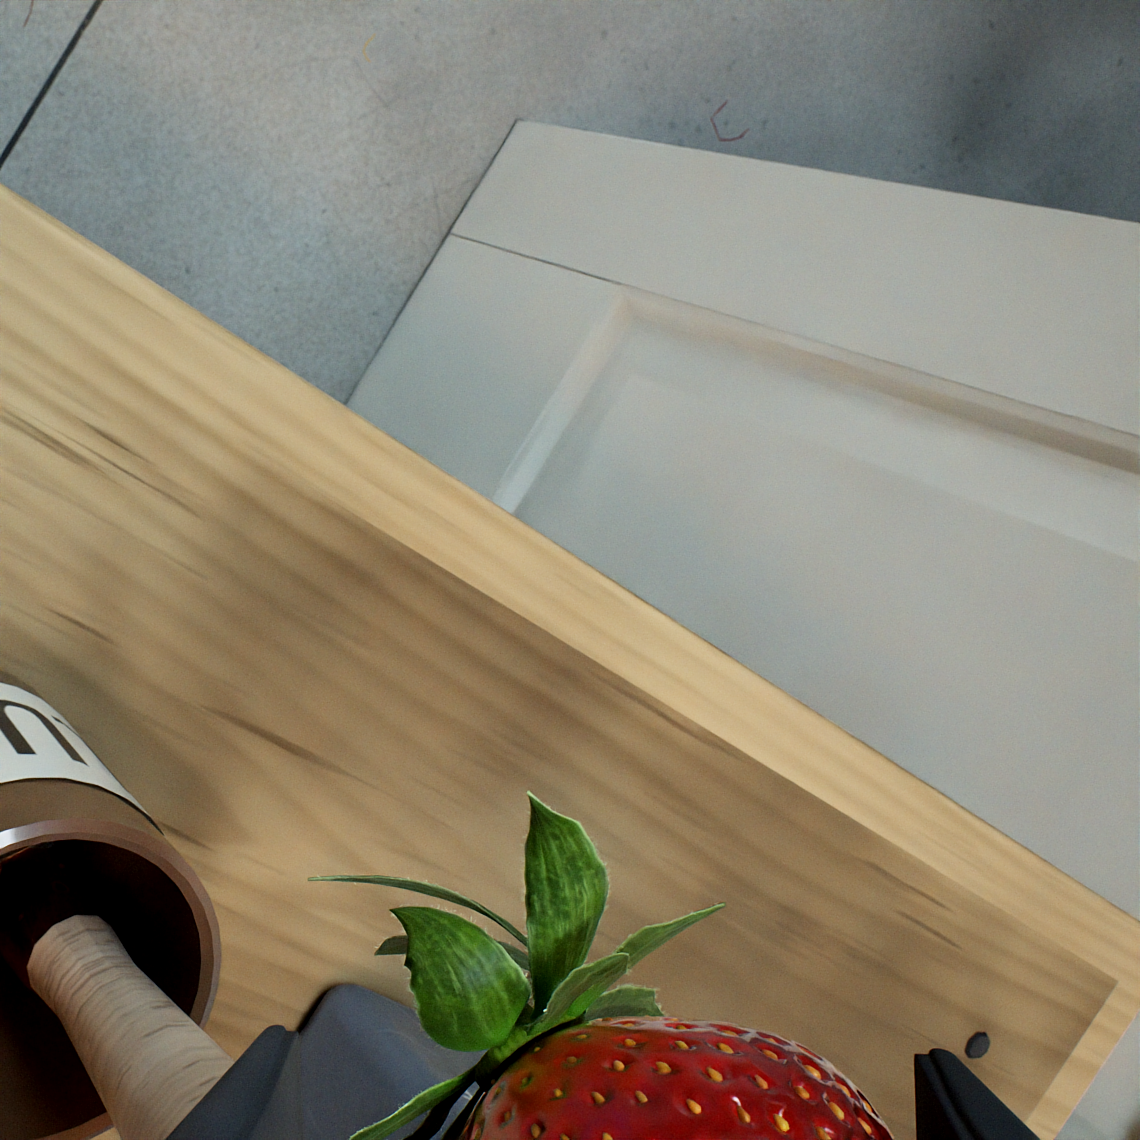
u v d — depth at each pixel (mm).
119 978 310
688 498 1021
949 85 1516
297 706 410
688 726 456
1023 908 524
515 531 419
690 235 1124
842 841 488
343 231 1342
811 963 497
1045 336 864
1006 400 867
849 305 982
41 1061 332
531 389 1187
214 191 1295
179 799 405
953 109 1525
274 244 1324
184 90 1265
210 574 391
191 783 405
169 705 397
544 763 441
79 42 1228
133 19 1237
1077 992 544
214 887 415
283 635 403
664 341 1114
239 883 417
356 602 408
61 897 330
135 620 388
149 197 1278
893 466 910
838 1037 510
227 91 1277
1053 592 800
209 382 378
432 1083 392
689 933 476
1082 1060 554
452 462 1222
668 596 998
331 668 410
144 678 393
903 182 1527
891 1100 526
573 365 1162
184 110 1269
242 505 390
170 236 1292
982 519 850
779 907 486
